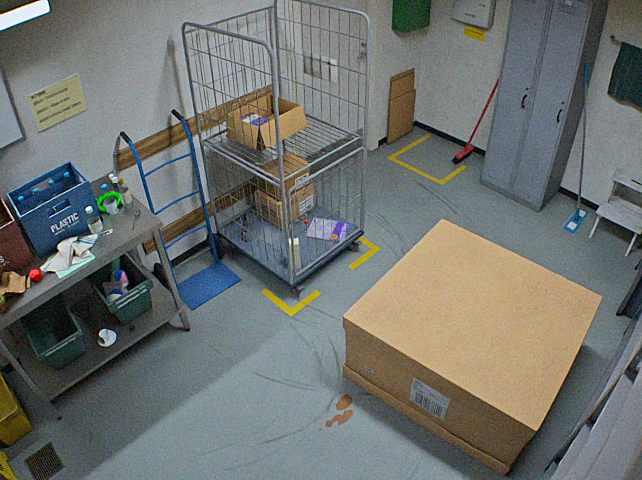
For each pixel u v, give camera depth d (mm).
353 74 3992
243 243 3323
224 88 2872
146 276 2666
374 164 4386
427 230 3701
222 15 2696
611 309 3080
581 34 2842
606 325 2976
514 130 3642
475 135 4483
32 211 2040
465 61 4128
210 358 2820
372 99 4211
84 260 2162
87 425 2430
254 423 2507
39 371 2430
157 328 2979
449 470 2297
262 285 3272
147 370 2737
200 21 2608
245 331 2979
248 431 2469
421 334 2300
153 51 2487
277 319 3054
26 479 2136
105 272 2813
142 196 2923
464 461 2331
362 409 2580
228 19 2623
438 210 3887
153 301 2860
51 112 2200
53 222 2158
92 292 2903
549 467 2138
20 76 1977
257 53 3047
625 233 3694
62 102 2222
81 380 2653
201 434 2443
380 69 4064
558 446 2358
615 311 3065
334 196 4020
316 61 2869
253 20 2882
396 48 4098
